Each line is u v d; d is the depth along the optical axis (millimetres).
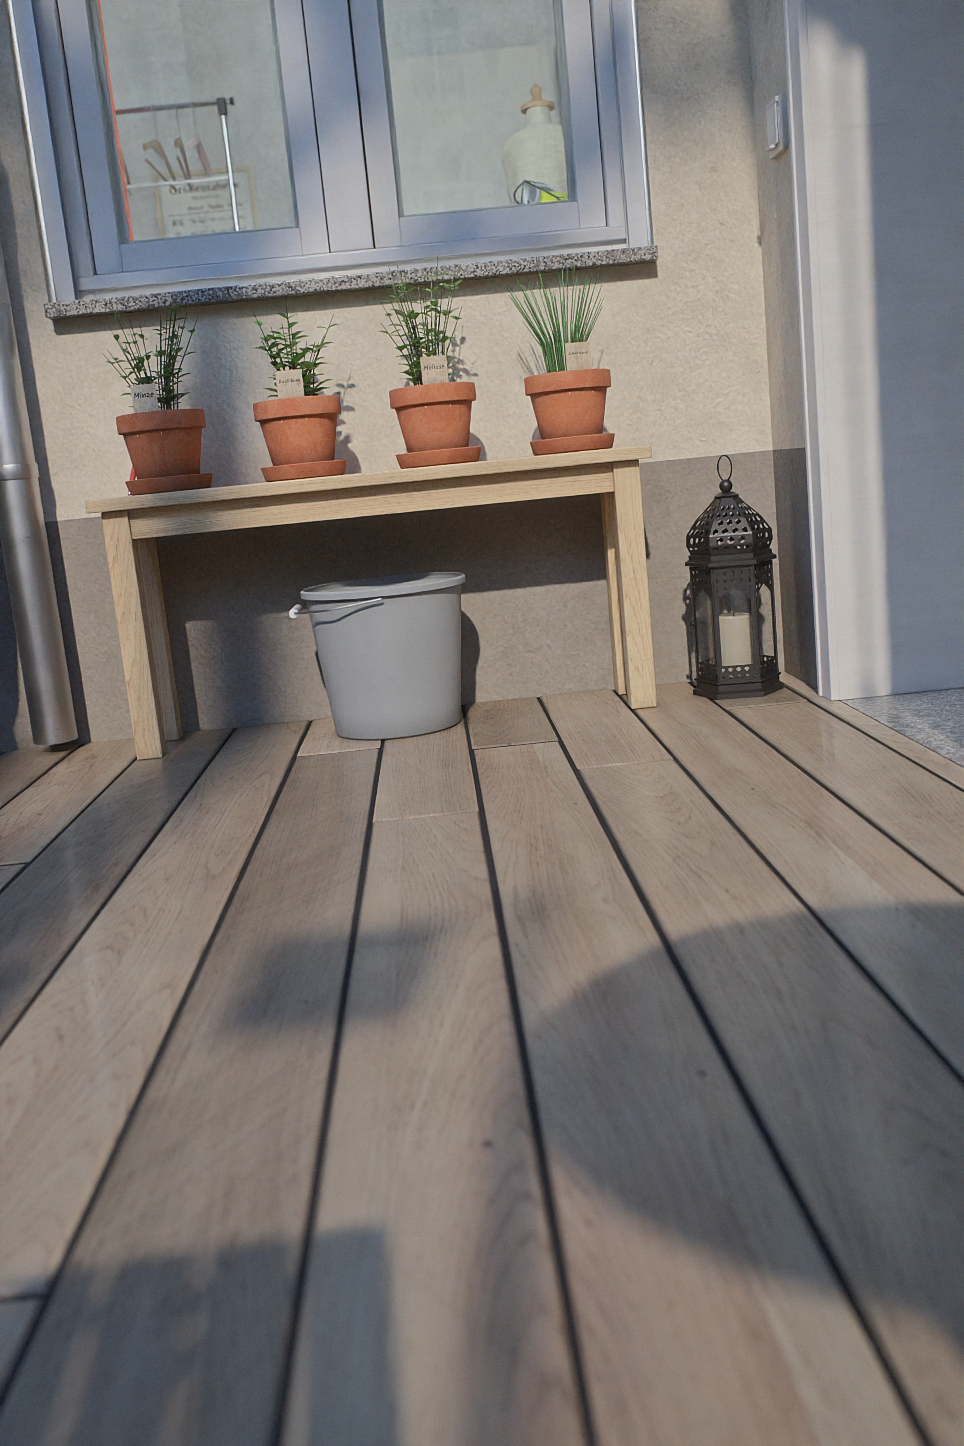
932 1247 722
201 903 1463
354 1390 654
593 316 2326
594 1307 700
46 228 2429
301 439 2254
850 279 2111
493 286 2428
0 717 2534
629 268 2432
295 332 2217
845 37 2046
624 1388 637
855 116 2067
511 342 2447
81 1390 674
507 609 2535
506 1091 952
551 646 2552
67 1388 677
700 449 2496
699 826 1572
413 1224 794
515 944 1246
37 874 1647
